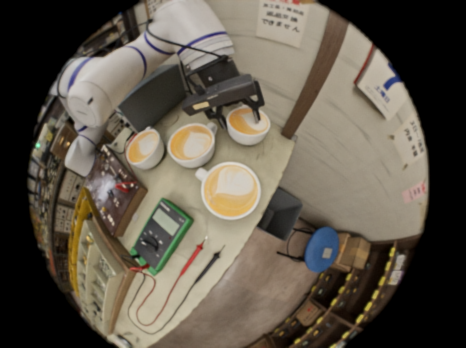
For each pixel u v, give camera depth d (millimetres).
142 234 212
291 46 122
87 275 98
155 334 118
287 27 78
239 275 850
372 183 230
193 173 300
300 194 640
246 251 921
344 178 331
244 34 137
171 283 210
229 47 119
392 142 92
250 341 508
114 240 216
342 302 306
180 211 236
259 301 748
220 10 72
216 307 729
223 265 232
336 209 507
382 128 104
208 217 267
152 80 231
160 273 217
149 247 193
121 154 326
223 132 340
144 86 224
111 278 119
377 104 73
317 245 520
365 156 203
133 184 246
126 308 147
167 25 55
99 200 226
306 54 121
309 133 307
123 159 319
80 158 291
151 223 221
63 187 432
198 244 247
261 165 307
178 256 236
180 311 180
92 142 354
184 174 299
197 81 350
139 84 221
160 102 314
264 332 567
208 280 219
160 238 212
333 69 110
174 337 485
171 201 277
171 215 228
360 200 327
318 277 782
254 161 310
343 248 508
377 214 270
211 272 226
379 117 96
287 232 615
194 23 63
